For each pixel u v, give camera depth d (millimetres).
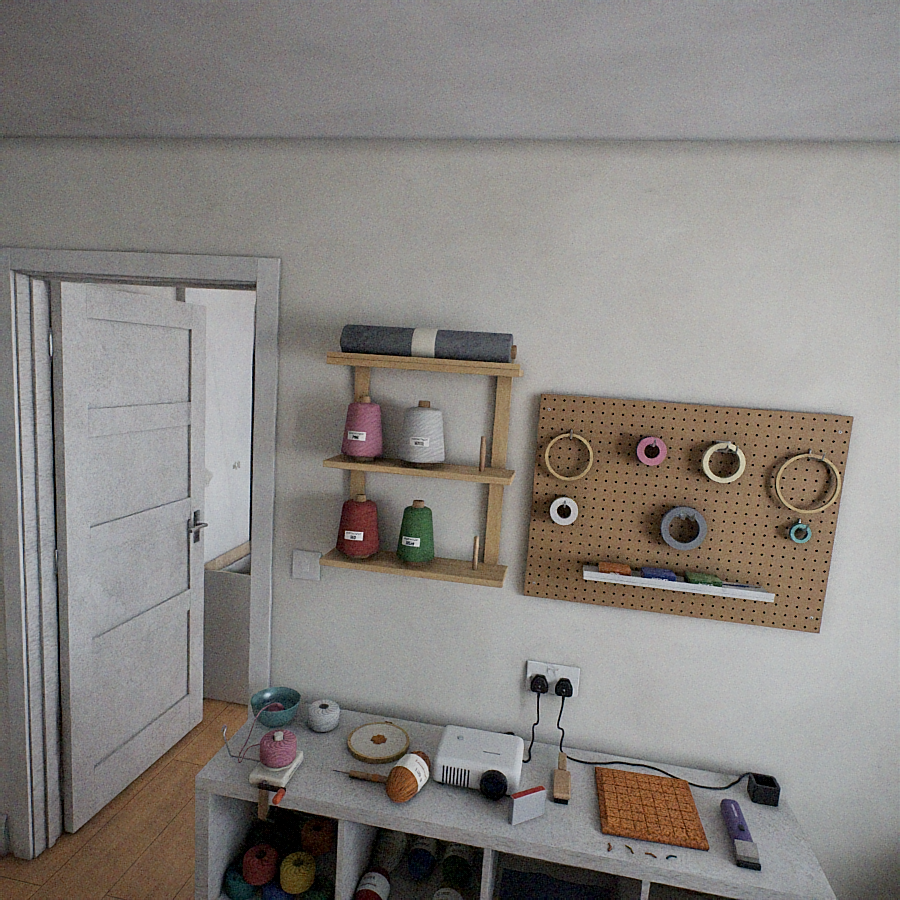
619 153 1573
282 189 1743
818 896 1316
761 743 1698
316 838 1729
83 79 1417
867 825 1675
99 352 2247
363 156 1690
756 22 1017
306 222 1742
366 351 1621
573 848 1403
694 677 1708
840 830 1689
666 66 1180
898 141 1457
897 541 1571
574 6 1006
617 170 1579
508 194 1634
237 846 1735
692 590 1560
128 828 2382
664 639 1710
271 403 1816
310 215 1738
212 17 1114
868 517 1576
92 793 2404
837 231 1507
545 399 1662
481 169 1639
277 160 1735
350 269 1737
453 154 1647
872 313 1516
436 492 1774
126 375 2387
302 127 1625
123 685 2536
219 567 3428
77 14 1135
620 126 1479
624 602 1694
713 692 1704
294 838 1770
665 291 1595
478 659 1816
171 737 2859
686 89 1268
